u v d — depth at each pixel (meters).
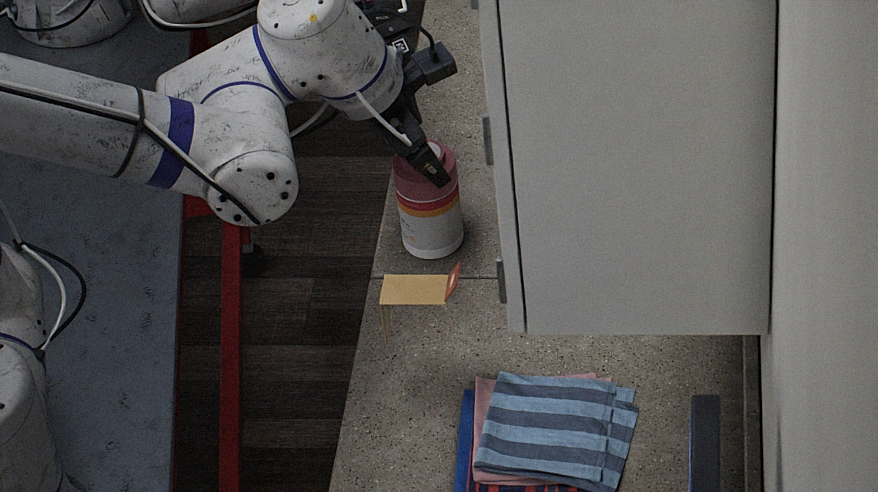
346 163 4.020
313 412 3.485
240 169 2.049
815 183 0.986
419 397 2.309
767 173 1.688
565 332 1.811
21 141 1.954
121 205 2.796
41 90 1.934
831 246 0.847
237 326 3.368
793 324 1.273
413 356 2.361
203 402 3.503
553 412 2.268
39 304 2.349
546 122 1.651
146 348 2.575
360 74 2.218
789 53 1.344
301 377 3.551
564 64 1.612
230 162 2.048
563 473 2.189
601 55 1.606
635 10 1.577
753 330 1.810
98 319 2.616
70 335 2.593
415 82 2.328
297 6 2.147
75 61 3.061
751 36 1.594
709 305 1.789
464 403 2.293
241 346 3.361
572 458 2.214
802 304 1.138
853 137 0.710
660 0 1.571
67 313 2.625
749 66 1.614
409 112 2.323
